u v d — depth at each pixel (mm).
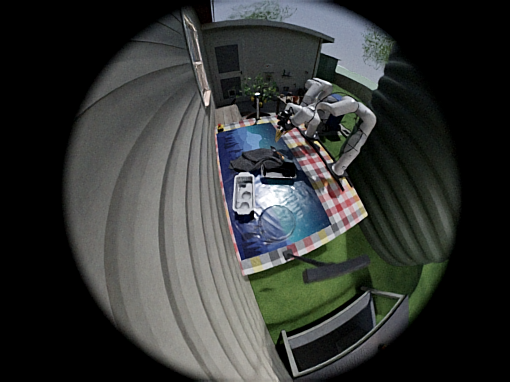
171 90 349
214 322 242
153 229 210
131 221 150
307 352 440
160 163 297
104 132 81
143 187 210
